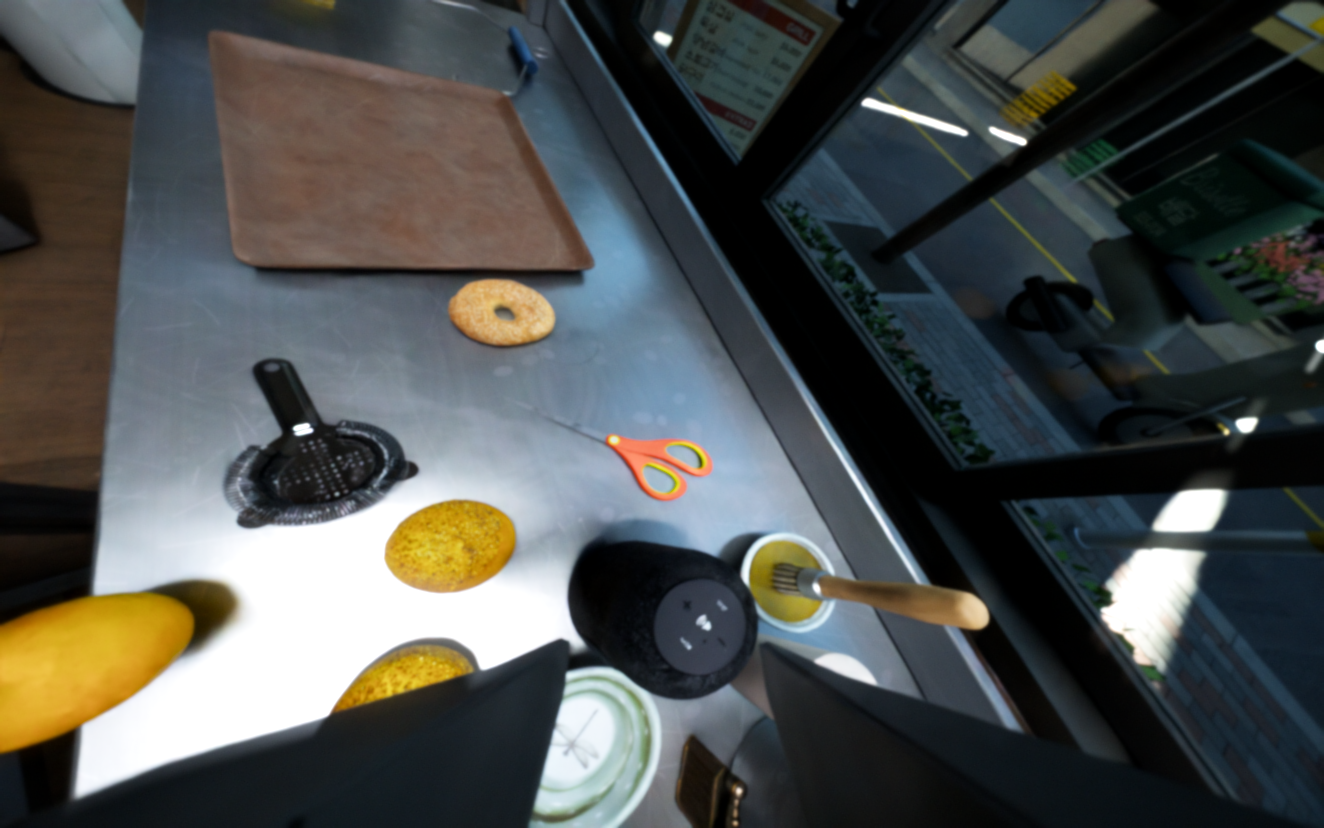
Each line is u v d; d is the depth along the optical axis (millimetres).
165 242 286
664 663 172
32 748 558
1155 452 301
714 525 332
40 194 1012
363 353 298
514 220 420
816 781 55
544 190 455
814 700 56
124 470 219
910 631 322
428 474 273
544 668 69
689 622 183
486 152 458
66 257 965
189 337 262
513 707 57
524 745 59
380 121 421
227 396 253
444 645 231
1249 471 267
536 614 255
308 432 259
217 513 224
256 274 298
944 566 438
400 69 454
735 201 616
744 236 597
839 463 347
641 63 747
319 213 339
